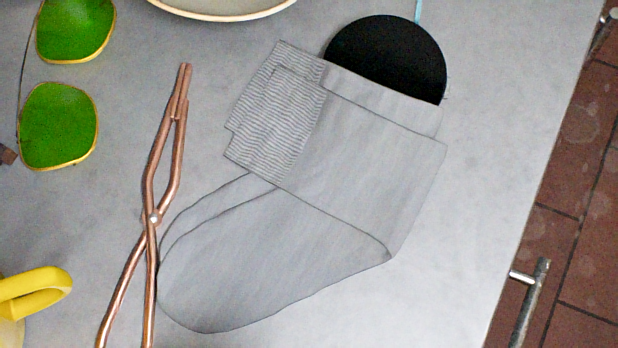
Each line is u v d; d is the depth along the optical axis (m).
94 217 0.627
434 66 0.638
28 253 0.621
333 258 0.617
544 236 1.529
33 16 0.665
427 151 0.621
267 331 0.608
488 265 0.619
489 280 0.617
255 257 0.616
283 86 0.644
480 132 0.643
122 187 0.633
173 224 0.622
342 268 0.616
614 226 1.534
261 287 0.611
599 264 1.517
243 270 0.613
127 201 0.630
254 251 0.617
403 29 0.645
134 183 0.633
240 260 0.615
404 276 0.617
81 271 0.618
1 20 0.664
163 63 0.656
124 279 0.610
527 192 0.632
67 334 0.607
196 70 0.655
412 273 0.618
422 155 0.621
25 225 0.626
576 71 0.655
